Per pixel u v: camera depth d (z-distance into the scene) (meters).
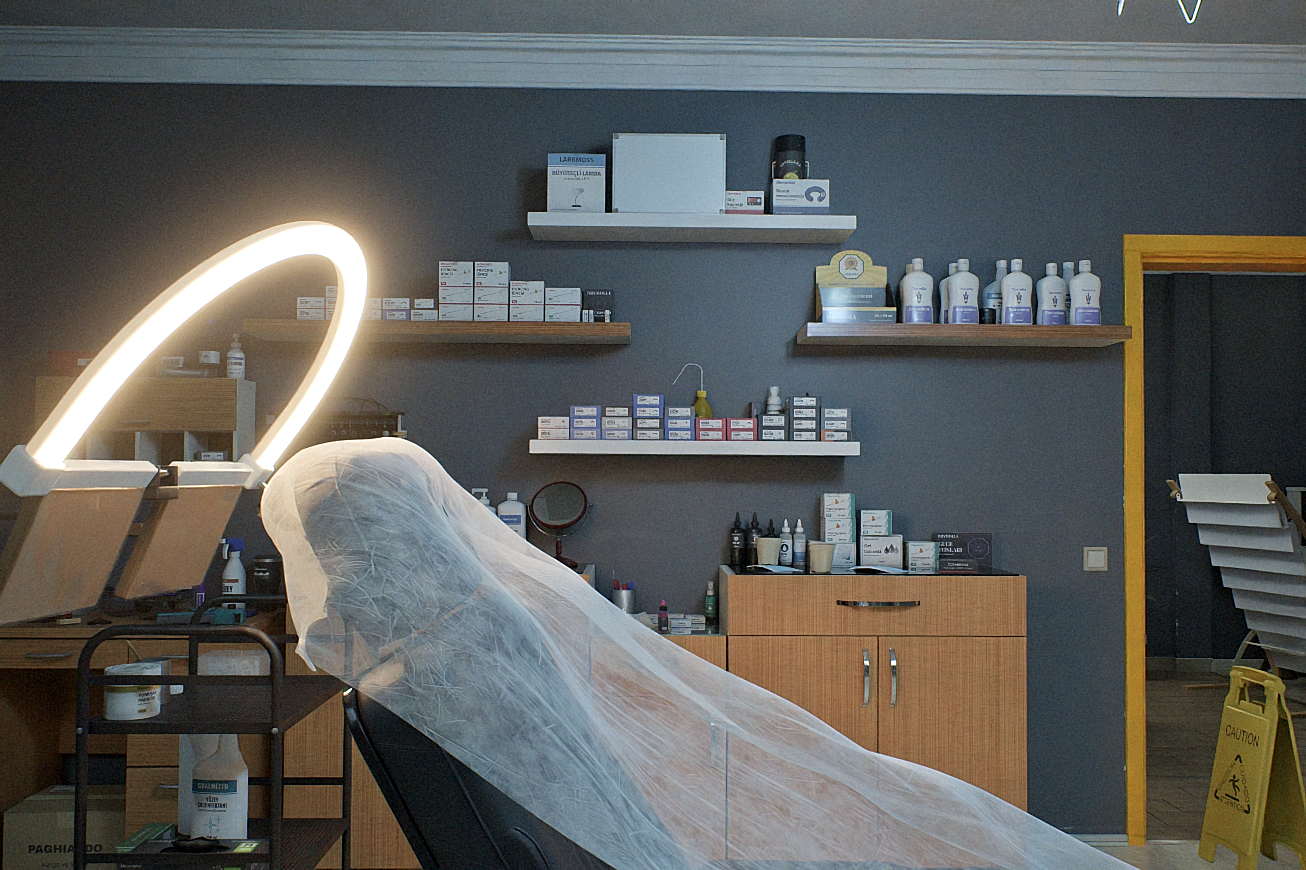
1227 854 3.689
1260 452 7.232
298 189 3.779
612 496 3.775
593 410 3.569
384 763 1.089
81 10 3.521
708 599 3.697
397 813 1.090
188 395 3.565
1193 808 4.197
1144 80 3.825
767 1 3.422
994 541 3.800
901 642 3.389
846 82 3.809
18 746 3.421
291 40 3.698
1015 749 3.387
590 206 3.596
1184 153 3.852
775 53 3.758
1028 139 3.841
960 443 3.807
